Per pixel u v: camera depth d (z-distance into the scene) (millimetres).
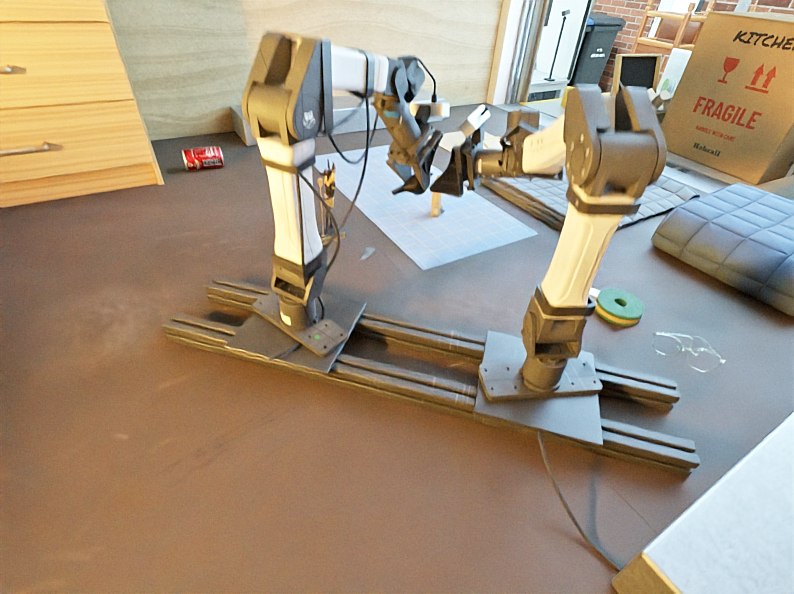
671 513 601
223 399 708
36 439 633
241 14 1527
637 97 500
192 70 1544
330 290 953
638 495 619
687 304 989
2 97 1010
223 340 758
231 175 1397
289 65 579
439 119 1992
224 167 1444
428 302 940
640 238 1224
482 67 2184
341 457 639
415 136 848
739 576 452
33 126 1068
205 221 1157
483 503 597
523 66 2241
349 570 523
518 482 624
